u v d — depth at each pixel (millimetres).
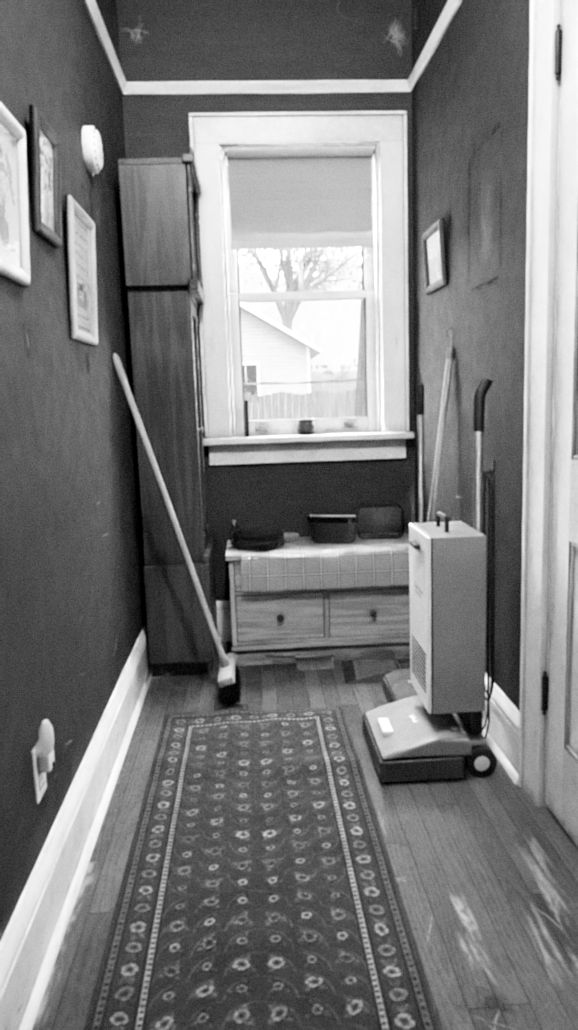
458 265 2608
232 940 1541
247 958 1495
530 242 1890
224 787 2150
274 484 3402
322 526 3233
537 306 1873
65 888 1670
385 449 3393
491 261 2262
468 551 2097
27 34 1717
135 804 2095
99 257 2478
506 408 2183
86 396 2191
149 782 2193
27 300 1631
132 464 2998
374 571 3082
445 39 2655
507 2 2045
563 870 1750
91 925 1616
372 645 3172
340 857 1815
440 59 2729
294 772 2218
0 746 1349
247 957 1498
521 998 1387
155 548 2971
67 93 2103
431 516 2781
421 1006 1362
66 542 1886
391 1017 1335
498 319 2221
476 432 2164
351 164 3197
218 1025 1332
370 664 3107
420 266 3163
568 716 1850
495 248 2222
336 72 3155
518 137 2005
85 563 2089
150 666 3119
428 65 2901
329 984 1417
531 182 1868
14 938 1338
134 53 3096
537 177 1840
